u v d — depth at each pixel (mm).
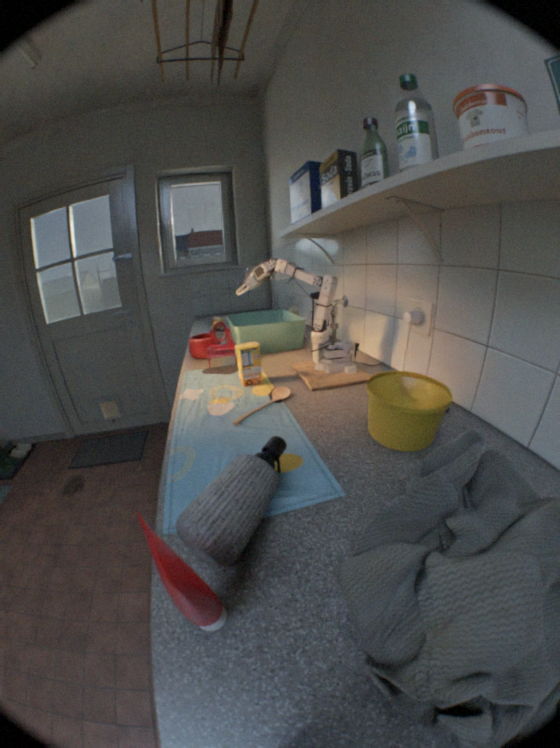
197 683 114
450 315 476
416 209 439
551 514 147
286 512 295
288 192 1212
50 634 504
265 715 92
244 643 152
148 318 1777
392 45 272
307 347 938
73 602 686
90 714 265
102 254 1506
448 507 217
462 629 93
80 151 1089
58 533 1017
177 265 1795
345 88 510
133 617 702
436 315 516
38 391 1687
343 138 636
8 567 709
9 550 804
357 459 377
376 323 752
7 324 1390
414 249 528
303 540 256
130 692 405
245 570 223
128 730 261
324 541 253
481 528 171
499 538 169
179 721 79
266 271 638
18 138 777
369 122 389
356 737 69
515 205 260
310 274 593
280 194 1336
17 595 597
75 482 1421
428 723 60
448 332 492
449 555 161
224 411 534
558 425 268
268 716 91
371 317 772
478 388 435
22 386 1615
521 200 241
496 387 391
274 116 1116
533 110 139
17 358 1520
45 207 1180
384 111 431
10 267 1240
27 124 705
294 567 225
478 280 386
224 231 1791
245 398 585
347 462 373
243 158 1496
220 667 130
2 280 1246
